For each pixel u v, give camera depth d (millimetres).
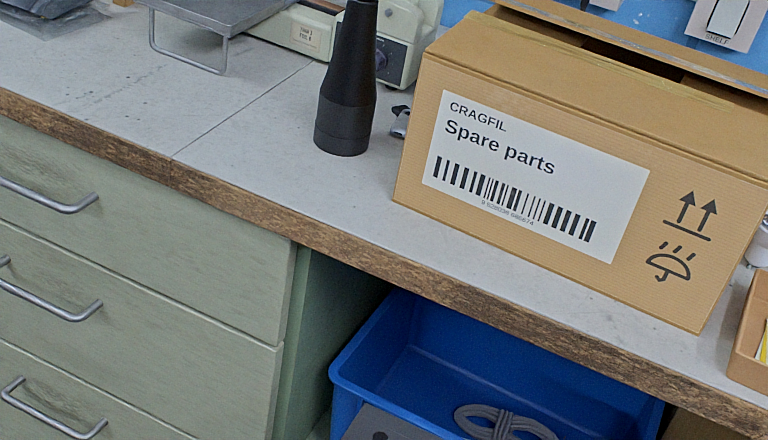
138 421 998
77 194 839
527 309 670
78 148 805
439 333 1157
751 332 690
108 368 968
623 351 650
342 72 758
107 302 907
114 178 805
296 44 951
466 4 1097
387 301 1038
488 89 658
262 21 955
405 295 1084
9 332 1018
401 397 1107
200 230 791
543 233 697
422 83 683
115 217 832
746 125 652
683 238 642
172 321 876
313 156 794
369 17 735
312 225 717
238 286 808
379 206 746
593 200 662
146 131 776
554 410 1128
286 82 906
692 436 972
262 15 888
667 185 627
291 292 815
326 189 753
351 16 734
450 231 735
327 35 929
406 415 893
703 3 935
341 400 937
